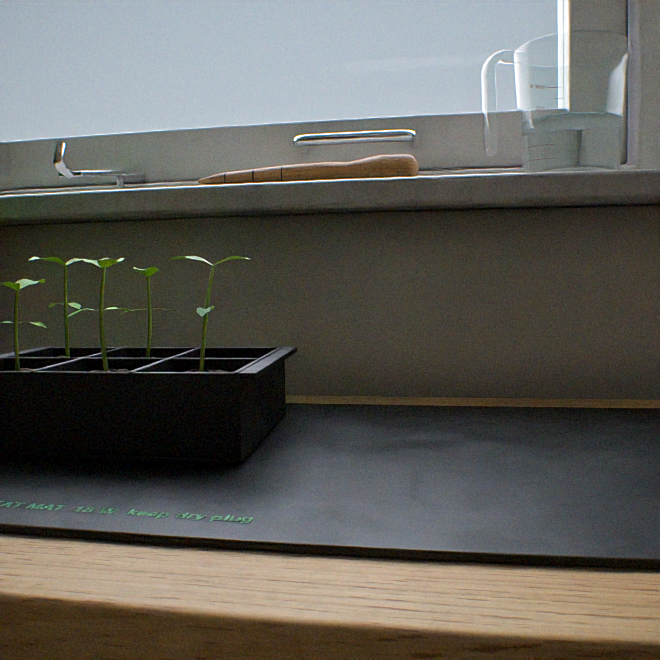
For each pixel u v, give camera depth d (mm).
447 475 307
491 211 523
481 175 490
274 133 717
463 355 537
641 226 505
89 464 333
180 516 260
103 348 366
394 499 276
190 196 528
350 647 184
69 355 428
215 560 228
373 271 543
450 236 530
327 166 544
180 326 576
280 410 424
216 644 191
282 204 516
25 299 600
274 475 311
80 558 230
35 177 770
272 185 516
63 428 340
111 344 589
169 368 382
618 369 517
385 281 542
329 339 555
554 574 212
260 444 369
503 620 184
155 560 228
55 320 596
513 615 187
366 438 378
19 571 219
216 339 572
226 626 190
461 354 537
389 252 540
